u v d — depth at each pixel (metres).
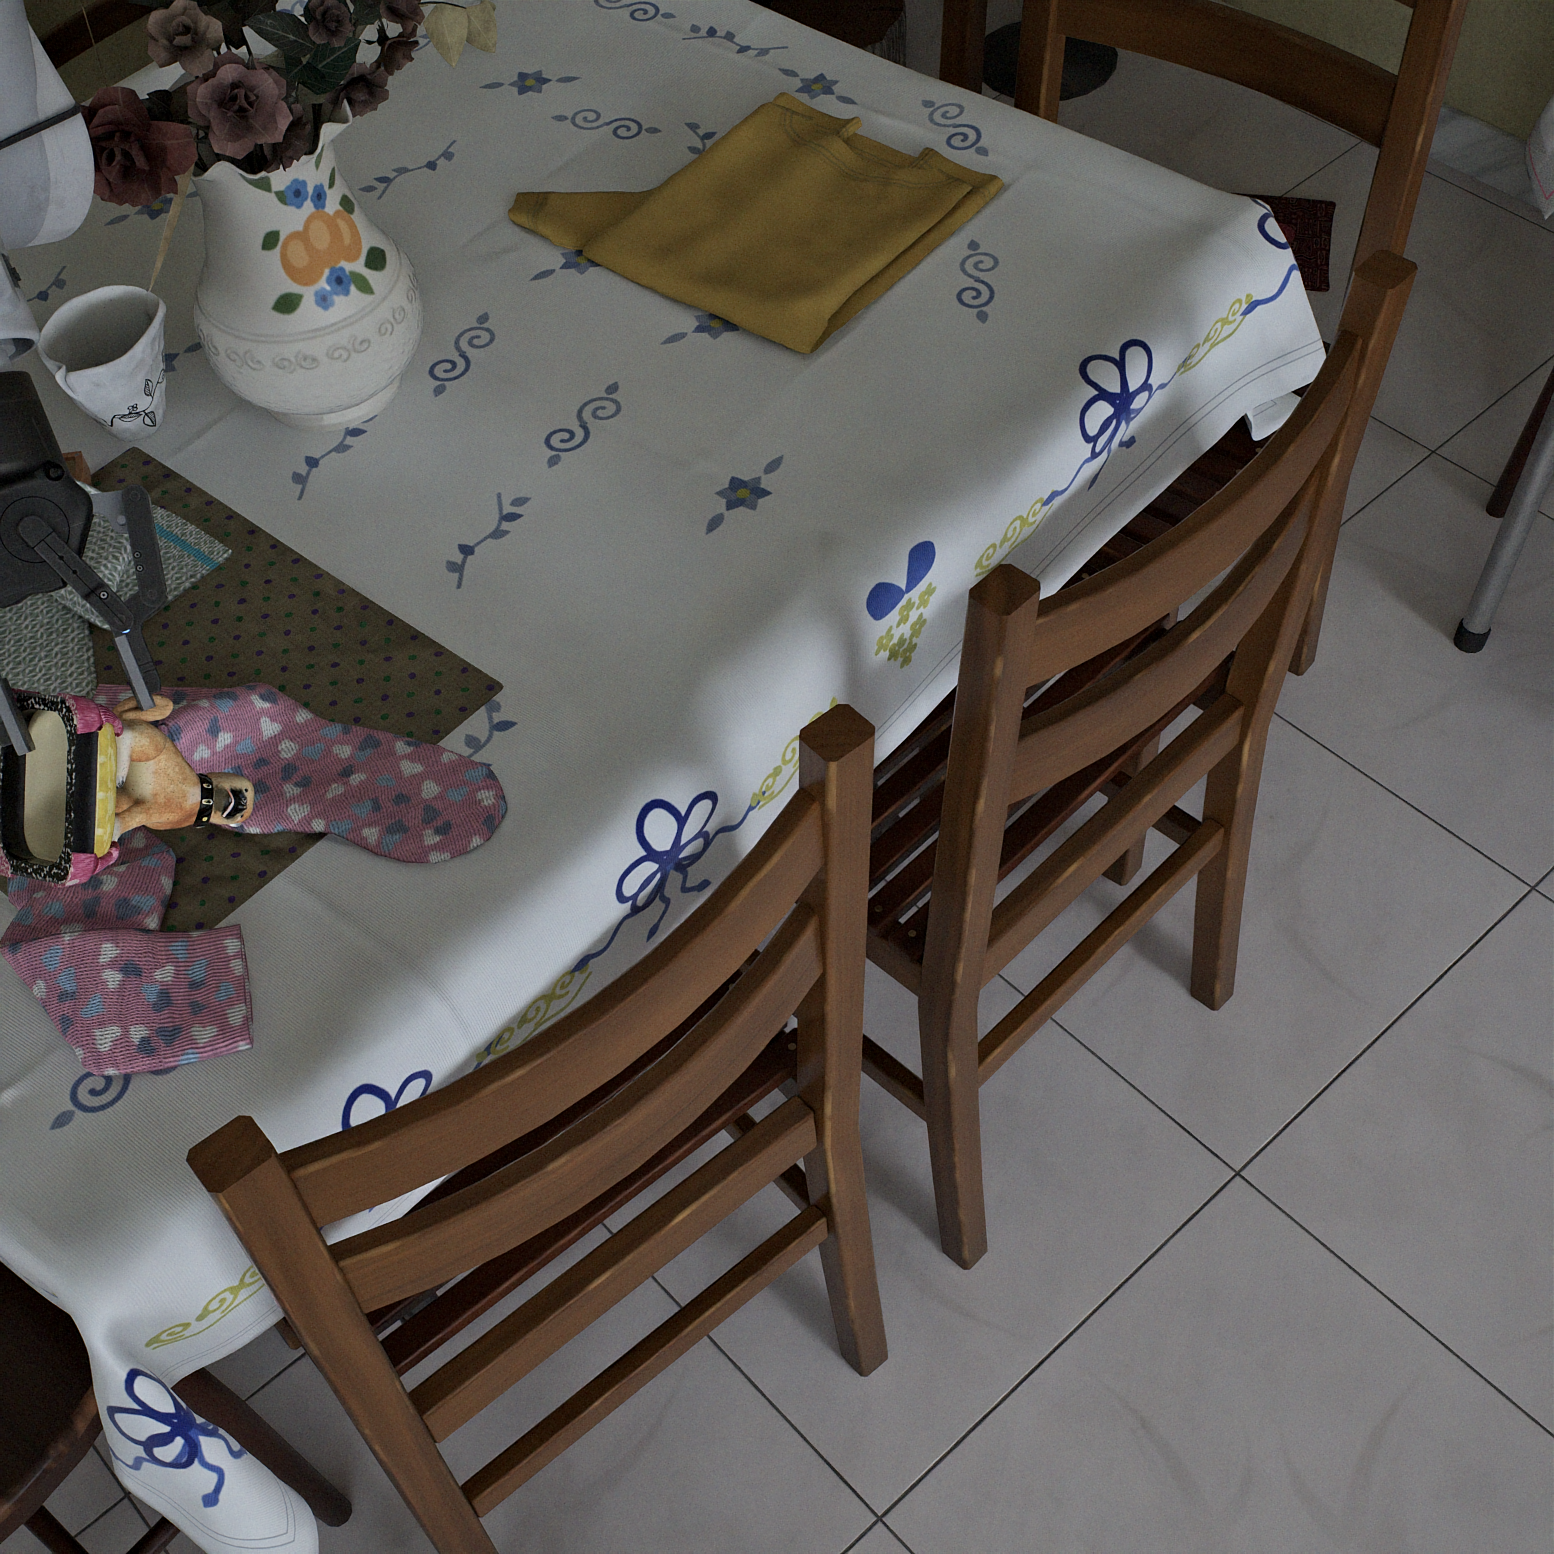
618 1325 1.739
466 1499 1.347
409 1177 0.971
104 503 0.949
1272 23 1.694
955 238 1.466
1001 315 1.407
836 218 1.474
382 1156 0.946
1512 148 2.605
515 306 1.449
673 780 1.165
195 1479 1.049
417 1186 0.981
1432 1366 1.669
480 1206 1.046
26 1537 1.656
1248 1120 1.823
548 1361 1.722
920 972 1.440
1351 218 2.644
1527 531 2.033
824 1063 1.289
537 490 1.325
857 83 1.600
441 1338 1.268
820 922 1.146
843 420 1.348
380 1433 1.182
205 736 1.159
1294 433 1.203
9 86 1.019
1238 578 1.292
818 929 1.152
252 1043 1.063
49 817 0.977
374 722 1.204
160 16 1.116
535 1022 1.163
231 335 1.299
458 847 1.133
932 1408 1.674
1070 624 1.134
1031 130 1.532
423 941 1.095
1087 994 1.919
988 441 1.319
